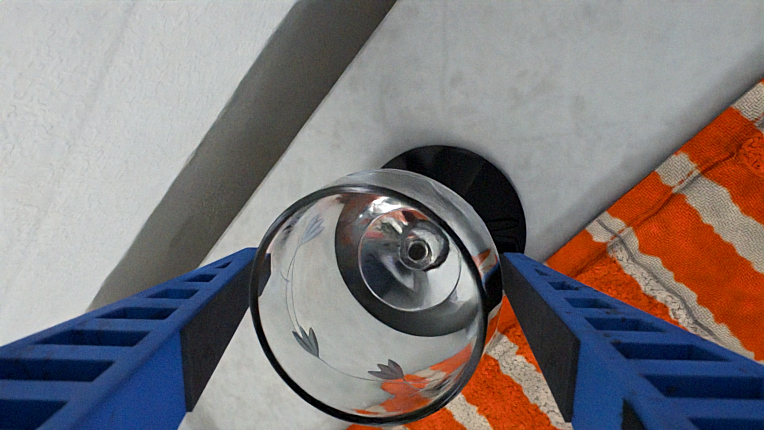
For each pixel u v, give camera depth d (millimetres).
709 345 68
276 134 267
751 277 145
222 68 184
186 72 170
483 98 162
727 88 142
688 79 145
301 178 184
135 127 170
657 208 149
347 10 228
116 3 128
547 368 82
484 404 174
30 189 152
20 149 138
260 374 202
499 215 161
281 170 186
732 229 145
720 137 142
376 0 244
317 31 220
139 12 135
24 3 109
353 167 178
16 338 210
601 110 152
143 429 62
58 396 53
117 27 133
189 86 177
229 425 210
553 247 162
